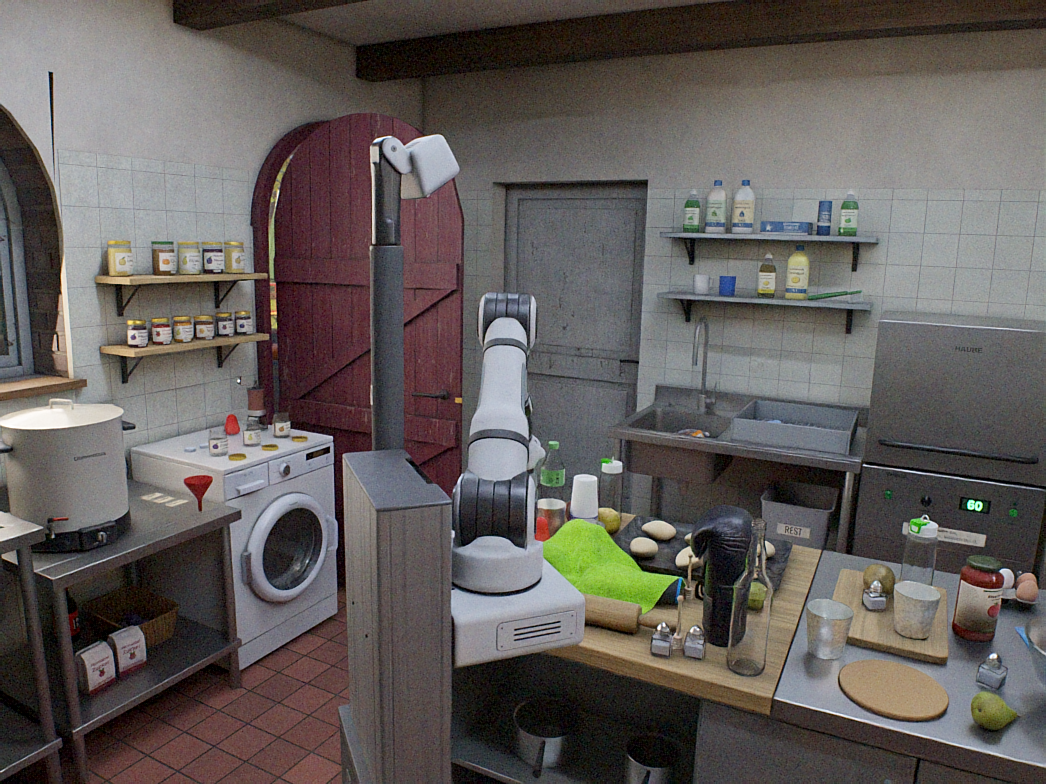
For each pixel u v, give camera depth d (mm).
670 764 1718
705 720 1420
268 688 2840
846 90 3465
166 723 2599
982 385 2787
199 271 3063
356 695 1153
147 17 2879
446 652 988
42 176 2646
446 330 3193
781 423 3548
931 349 2850
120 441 2406
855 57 3425
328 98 3824
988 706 1220
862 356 3614
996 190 3246
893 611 1623
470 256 4543
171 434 3207
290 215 3460
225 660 2923
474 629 1021
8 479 2262
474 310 4588
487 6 3248
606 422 4501
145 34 2882
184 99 3077
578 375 4530
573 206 4394
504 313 1267
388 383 1190
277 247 3523
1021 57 3122
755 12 3029
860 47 3408
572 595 1084
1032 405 2718
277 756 2456
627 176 4021
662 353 4081
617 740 1853
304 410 3581
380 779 1000
